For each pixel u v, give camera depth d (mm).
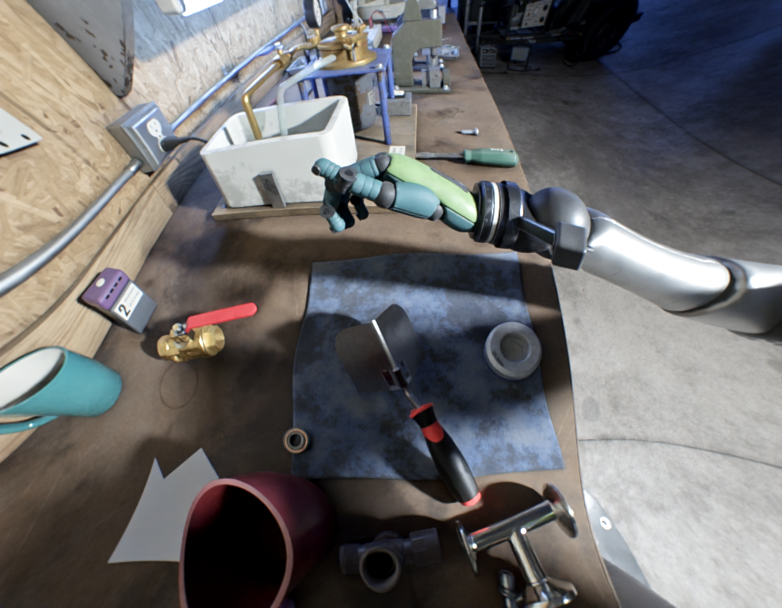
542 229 226
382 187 252
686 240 1491
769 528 875
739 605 807
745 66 2436
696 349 1156
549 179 1885
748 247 1421
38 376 350
